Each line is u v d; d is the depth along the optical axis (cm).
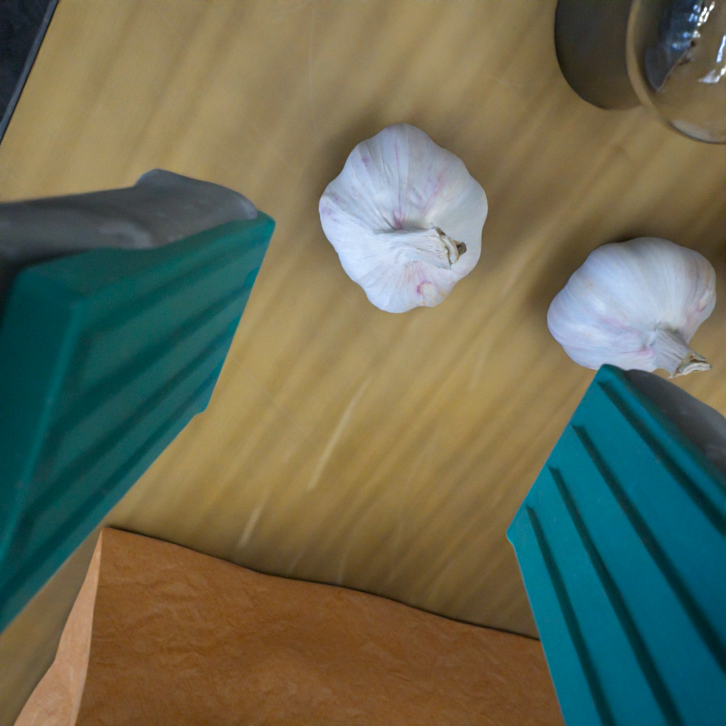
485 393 30.9
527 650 37.4
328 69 23.6
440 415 30.9
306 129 24.3
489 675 34.6
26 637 31.8
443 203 22.0
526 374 30.8
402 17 23.3
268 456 30.1
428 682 31.5
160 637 27.0
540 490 7.9
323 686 28.6
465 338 29.4
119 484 5.5
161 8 21.9
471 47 24.2
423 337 28.9
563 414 32.3
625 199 27.9
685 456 5.7
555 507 7.4
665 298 25.2
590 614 5.9
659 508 5.6
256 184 24.8
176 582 29.4
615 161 27.1
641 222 28.6
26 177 23.3
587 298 25.9
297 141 24.4
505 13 23.9
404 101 24.5
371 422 30.3
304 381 28.8
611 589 5.9
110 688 24.2
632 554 5.7
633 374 7.4
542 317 29.7
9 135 22.7
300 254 26.3
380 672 30.4
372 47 23.6
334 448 30.6
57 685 31.8
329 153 24.8
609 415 7.0
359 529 32.9
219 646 28.1
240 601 30.6
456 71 24.4
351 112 24.3
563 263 28.7
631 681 5.1
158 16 22.0
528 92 25.3
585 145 26.6
